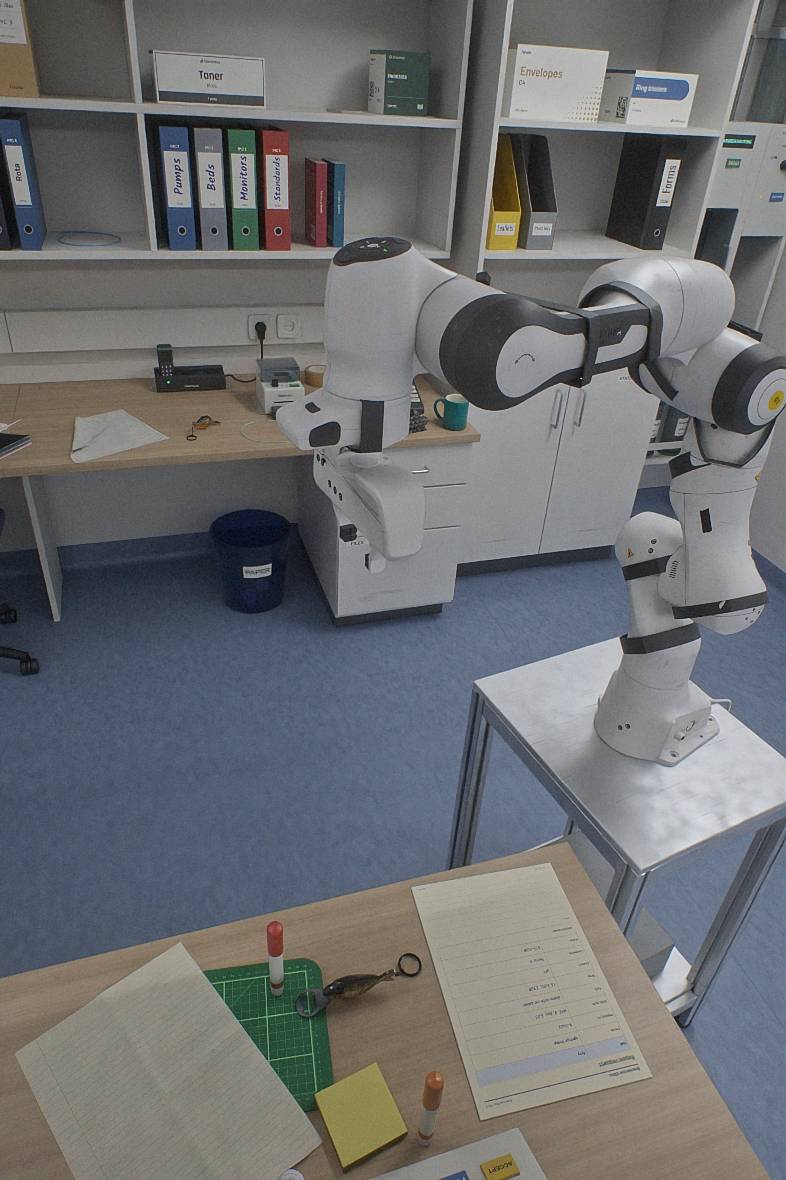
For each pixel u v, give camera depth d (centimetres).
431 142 252.0
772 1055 165.8
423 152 259.3
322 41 236.9
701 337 87.7
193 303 266.7
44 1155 79.9
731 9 235.0
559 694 143.8
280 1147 81.4
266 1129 82.8
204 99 216.7
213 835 204.6
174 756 226.9
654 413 294.5
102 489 292.9
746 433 96.6
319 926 102.9
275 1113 84.0
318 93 244.1
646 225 260.6
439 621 290.4
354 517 82.1
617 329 74.6
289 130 247.2
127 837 202.5
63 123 228.7
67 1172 78.8
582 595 310.8
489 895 108.1
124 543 307.3
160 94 212.9
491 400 70.2
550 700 142.3
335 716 244.7
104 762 223.4
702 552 109.0
